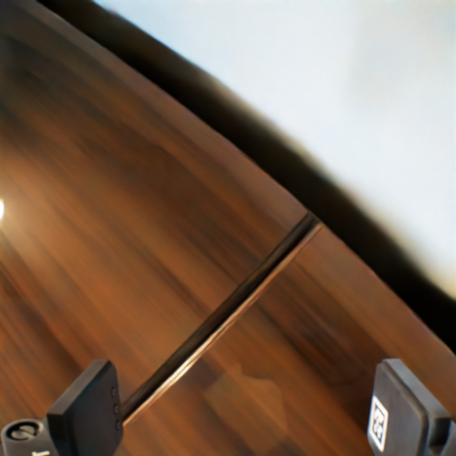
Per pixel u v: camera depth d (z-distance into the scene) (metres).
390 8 0.096
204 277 0.259
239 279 0.252
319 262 0.238
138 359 0.268
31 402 0.292
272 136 0.298
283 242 0.251
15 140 0.316
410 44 0.102
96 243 0.284
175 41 0.271
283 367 0.240
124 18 0.309
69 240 0.291
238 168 0.257
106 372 0.122
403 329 0.220
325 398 0.231
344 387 0.228
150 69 0.418
